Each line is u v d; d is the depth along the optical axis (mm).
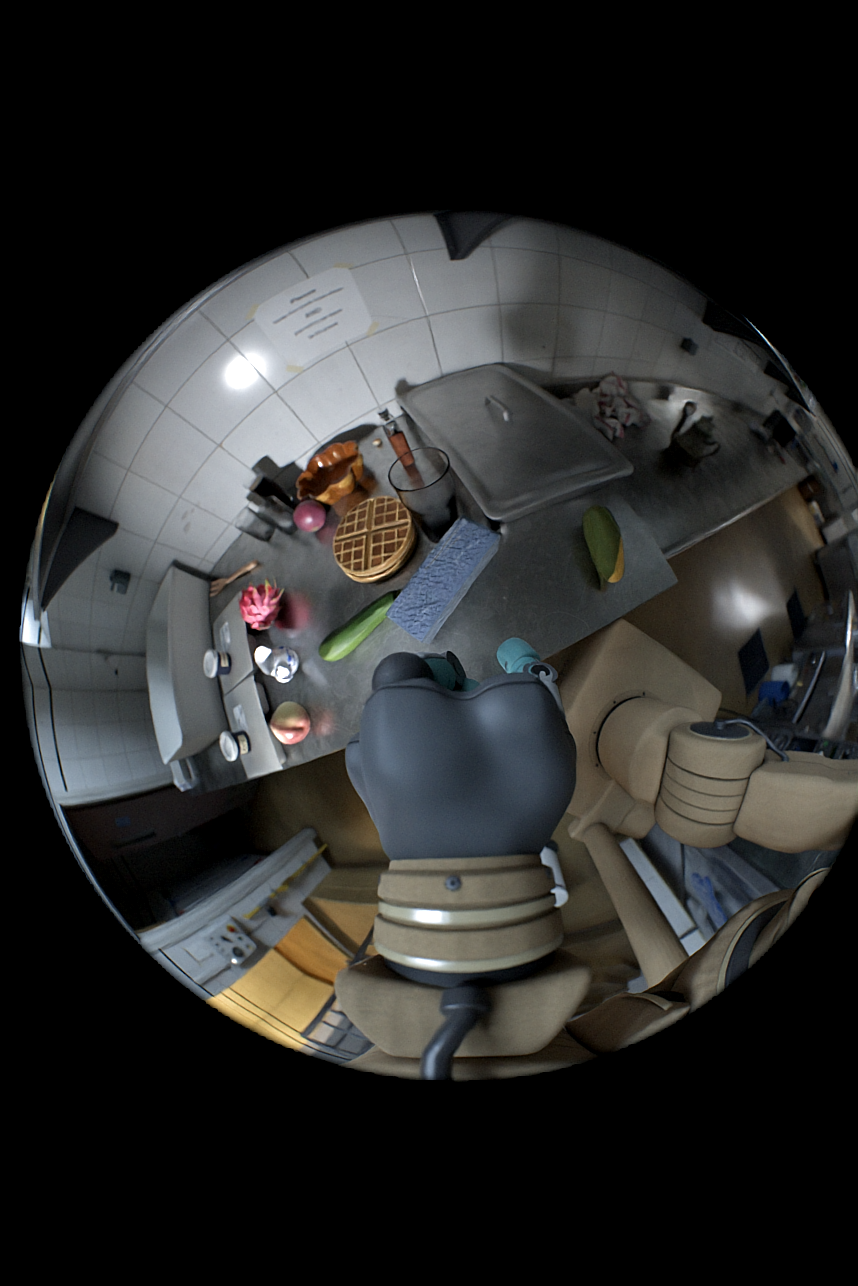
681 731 167
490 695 71
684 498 437
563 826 1207
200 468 267
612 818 296
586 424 300
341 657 376
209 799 1027
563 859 1171
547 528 365
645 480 464
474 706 71
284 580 456
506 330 257
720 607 1114
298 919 753
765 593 984
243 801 1492
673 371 288
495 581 373
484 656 366
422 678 77
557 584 355
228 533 497
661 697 309
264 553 483
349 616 413
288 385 240
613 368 365
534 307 175
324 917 924
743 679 1018
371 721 66
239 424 251
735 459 375
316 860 1304
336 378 285
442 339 268
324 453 415
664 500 451
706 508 419
